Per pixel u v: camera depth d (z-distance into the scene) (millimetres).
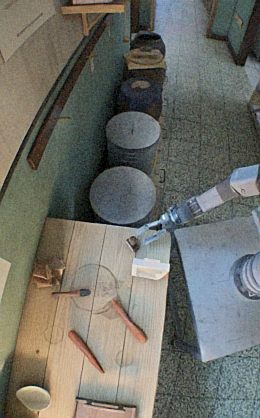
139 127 1382
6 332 594
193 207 668
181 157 2010
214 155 2026
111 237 818
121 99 1583
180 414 1129
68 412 554
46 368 617
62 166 969
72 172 1122
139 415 552
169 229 691
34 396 568
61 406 562
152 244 805
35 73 596
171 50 2972
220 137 2133
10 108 516
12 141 557
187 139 2111
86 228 834
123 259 782
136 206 1137
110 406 549
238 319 832
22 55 506
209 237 996
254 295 831
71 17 736
